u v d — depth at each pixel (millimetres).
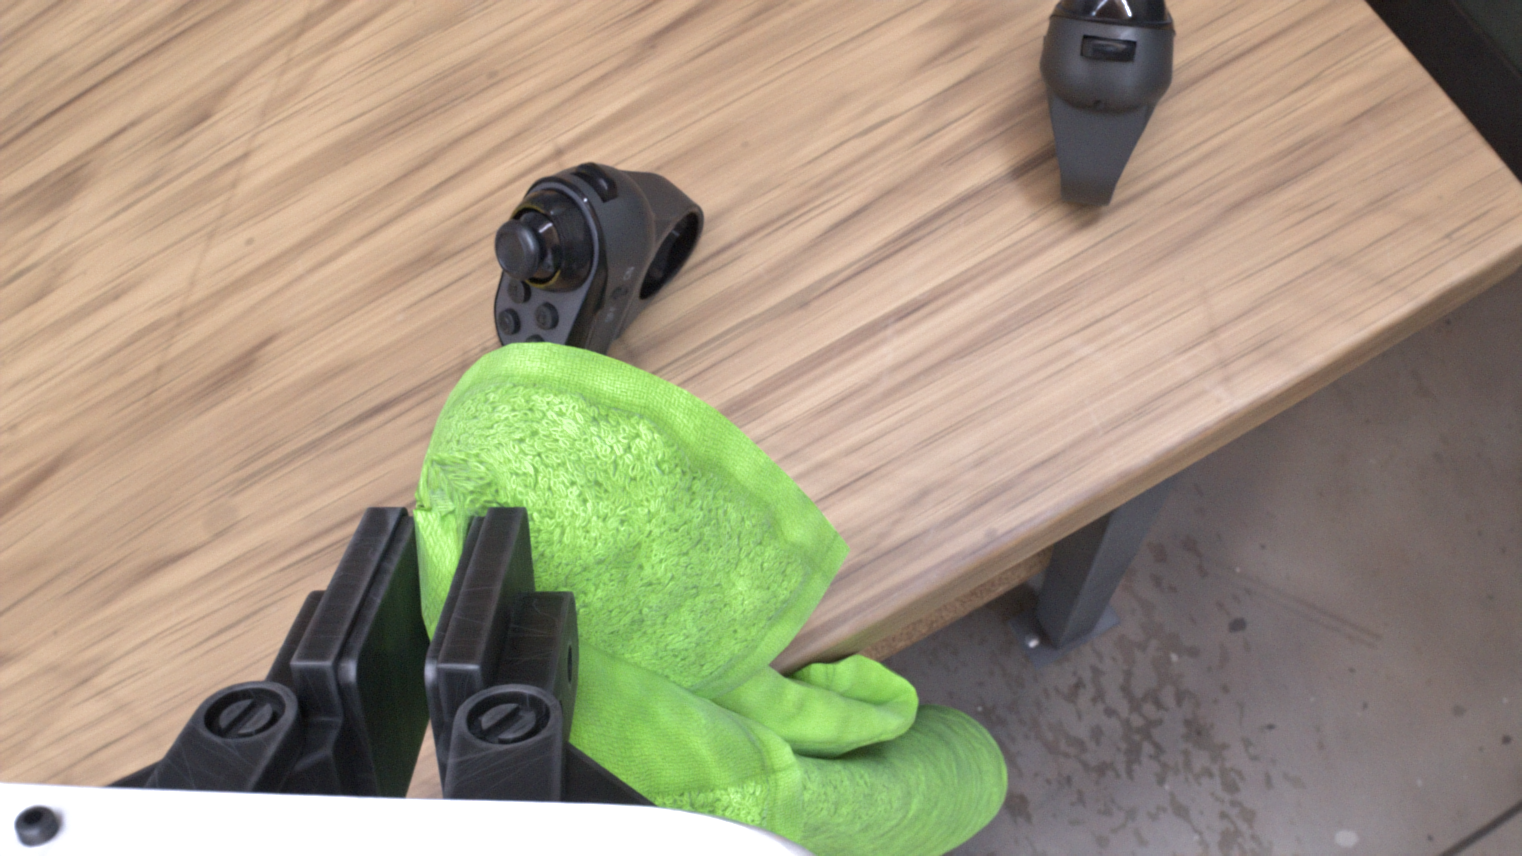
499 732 135
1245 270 319
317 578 331
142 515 345
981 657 1130
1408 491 1116
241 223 372
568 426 194
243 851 95
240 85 391
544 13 379
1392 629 1080
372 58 385
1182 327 316
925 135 345
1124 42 283
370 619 149
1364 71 332
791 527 238
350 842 97
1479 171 317
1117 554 776
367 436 342
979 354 322
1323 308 312
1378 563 1100
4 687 335
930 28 356
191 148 385
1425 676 1062
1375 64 332
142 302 369
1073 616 949
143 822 98
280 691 138
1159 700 1094
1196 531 1136
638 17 373
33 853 93
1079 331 320
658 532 206
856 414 322
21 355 371
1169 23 289
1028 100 344
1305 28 338
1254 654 1093
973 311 326
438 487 181
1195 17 345
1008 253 330
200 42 400
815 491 317
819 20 363
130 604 337
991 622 1139
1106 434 311
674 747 219
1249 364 310
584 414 198
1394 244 315
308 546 334
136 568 340
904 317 329
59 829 96
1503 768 1026
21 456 359
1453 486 1111
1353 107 329
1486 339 1149
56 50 412
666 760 216
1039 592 1141
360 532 165
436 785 308
